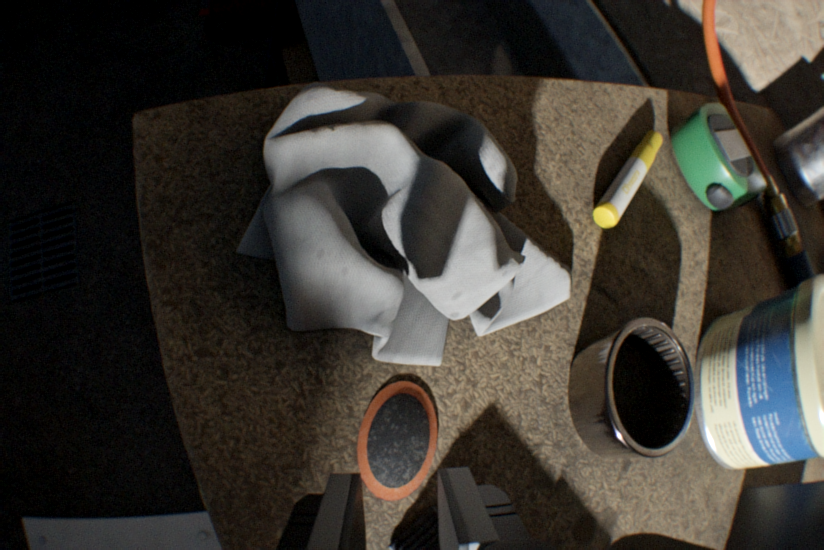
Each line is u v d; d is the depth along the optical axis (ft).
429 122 0.559
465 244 0.502
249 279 0.514
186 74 3.745
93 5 3.630
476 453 0.534
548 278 0.622
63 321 2.777
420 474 0.501
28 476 2.301
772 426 0.529
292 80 3.336
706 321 0.752
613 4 1.952
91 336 2.833
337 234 0.453
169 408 2.895
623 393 0.633
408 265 0.500
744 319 0.648
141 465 2.688
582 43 2.005
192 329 0.475
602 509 0.562
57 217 2.971
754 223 0.946
